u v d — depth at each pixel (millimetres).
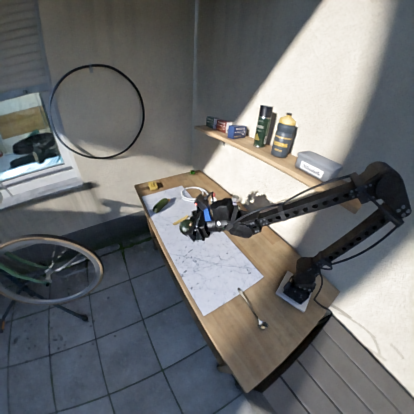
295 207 414
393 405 276
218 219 549
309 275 485
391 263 419
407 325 359
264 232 900
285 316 539
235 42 721
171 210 1015
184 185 1262
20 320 915
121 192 1424
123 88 978
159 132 1305
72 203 1221
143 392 739
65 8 528
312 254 735
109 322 1075
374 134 393
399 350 374
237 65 776
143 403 686
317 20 382
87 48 724
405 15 179
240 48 713
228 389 781
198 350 981
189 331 1087
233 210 536
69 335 938
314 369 477
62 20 560
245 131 840
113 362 858
